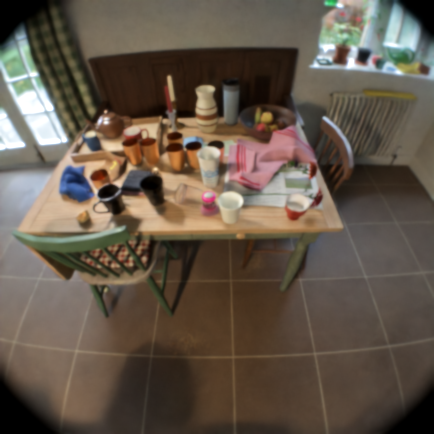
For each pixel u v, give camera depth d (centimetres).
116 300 147.3
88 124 135.8
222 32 148.1
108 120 121.9
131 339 132.0
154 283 119.3
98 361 123.8
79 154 115.9
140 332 134.6
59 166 116.9
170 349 128.6
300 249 109.1
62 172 106.4
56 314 140.7
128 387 115.8
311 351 125.8
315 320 136.7
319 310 140.5
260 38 150.7
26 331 132.7
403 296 142.7
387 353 121.7
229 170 109.1
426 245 166.7
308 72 167.2
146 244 116.8
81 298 148.0
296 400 110.6
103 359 124.6
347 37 149.8
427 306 137.0
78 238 73.8
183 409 109.5
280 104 182.3
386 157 212.4
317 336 130.8
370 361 120.0
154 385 116.7
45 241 73.2
